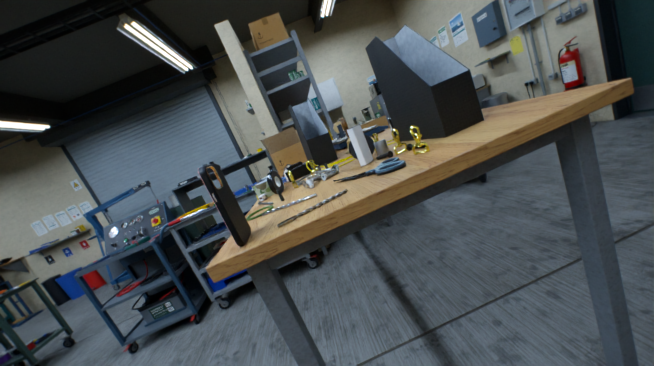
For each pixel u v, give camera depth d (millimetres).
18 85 3432
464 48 3809
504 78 3381
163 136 4923
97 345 2428
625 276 992
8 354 2387
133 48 3694
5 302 5158
